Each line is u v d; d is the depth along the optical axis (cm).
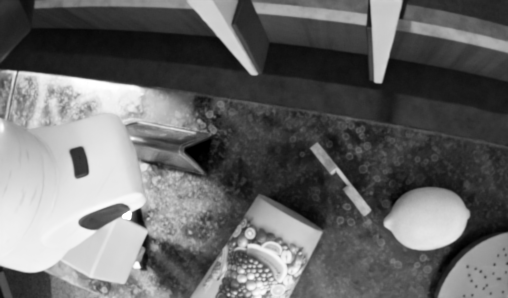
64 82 44.2
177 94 40.2
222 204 38.2
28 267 21.0
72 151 22.0
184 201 39.2
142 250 38.8
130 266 29.5
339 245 35.2
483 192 32.2
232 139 38.4
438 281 32.6
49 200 20.0
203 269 38.2
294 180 36.7
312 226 31.8
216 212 38.3
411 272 33.4
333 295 34.9
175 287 38.8
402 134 34.5
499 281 30.9
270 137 37.5
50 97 44.6
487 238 30.1
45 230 19.7
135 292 39.9
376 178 34.8
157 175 40.2
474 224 32.2
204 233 38.5
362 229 34.8
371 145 35.1
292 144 36.9
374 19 10.2
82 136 22.8
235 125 38.5
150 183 40.3
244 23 13.0
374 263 34.3
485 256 31.5
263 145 37.6
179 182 39.5
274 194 37.0
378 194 34.7
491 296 31.0
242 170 38.0
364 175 35.1
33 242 19.4
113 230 25.9
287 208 35.6
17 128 19.9
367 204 34.9
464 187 32.7
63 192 20.8
